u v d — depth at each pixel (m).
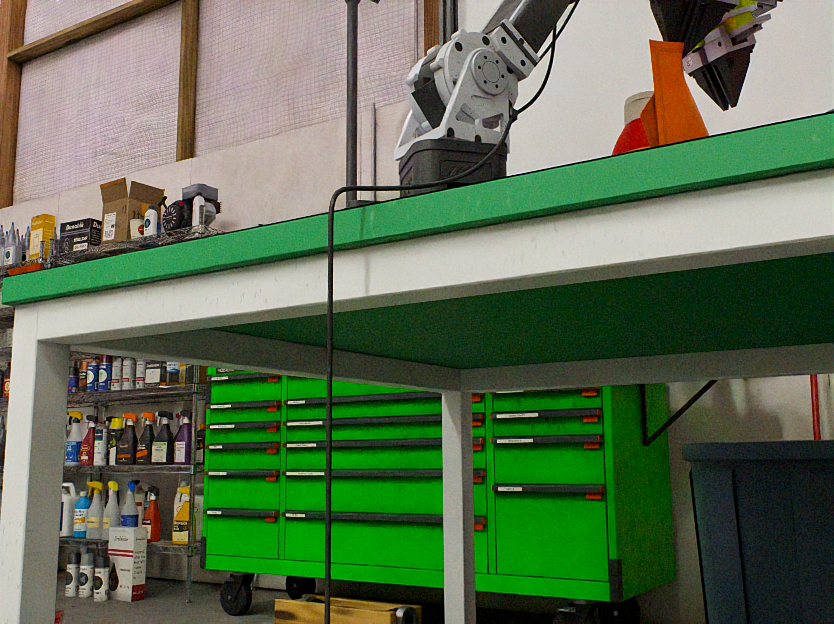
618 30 1.617
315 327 1.117
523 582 2.937
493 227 0.633
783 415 3.229
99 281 0.853
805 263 0.771
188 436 4.284
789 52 1.444
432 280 0.655
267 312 0.750
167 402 4.976
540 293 0.901
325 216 0.708
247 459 3.666
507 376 1.586
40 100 6.279
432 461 3.188
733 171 0.535
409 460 3.241
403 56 4.572
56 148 6.089
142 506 4.632
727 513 1.645
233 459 3.708
